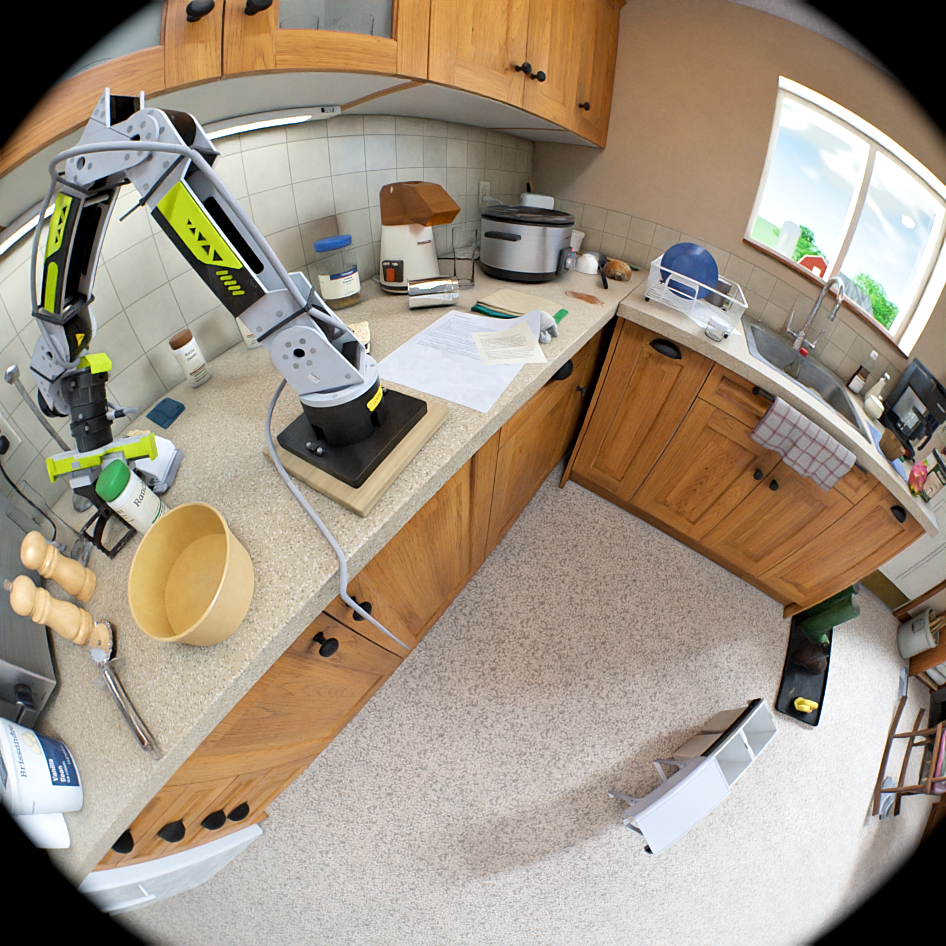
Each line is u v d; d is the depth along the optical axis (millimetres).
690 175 693
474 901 411
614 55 408
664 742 787
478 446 436
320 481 332
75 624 157
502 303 646
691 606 1124
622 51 386
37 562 125
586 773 747
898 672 588
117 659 167
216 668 208
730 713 746
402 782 723
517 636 1074
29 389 171
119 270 256
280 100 212
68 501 288
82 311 142
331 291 610
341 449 342
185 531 267
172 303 394
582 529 1358
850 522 612
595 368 1102
